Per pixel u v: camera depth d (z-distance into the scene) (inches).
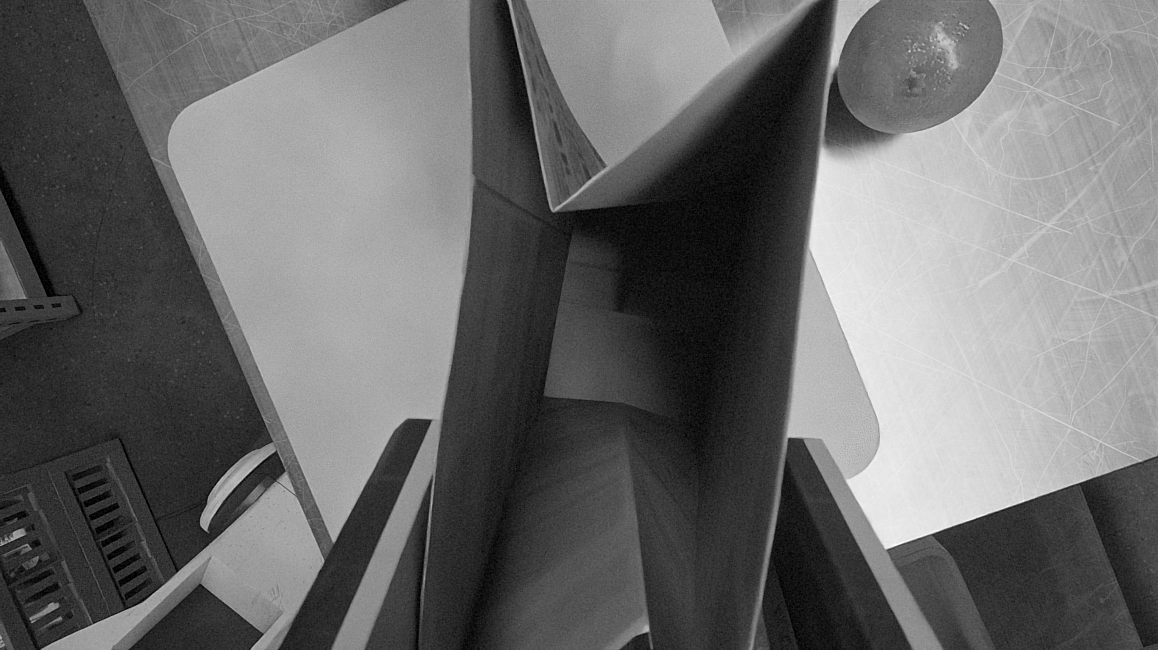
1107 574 40.02
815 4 3.31
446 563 4.09
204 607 25.54
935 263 13.36
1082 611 40.31
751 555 3.91
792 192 4.20
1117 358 13.17
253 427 53.01
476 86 3.49
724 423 8.15
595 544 5.34
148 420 53.83
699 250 13.63
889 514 13.81
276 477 27.41
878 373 13.62
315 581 3.01
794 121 4.58
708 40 13.36
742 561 4.25
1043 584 40.42
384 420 14.58
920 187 13.29
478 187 3.53
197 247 14.83
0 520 45.93
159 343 53.26
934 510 13.71
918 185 13.29
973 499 13.62
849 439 13.66
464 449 4.35
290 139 14.33
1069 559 40.17
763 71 3.97
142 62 14.64
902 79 10.32
